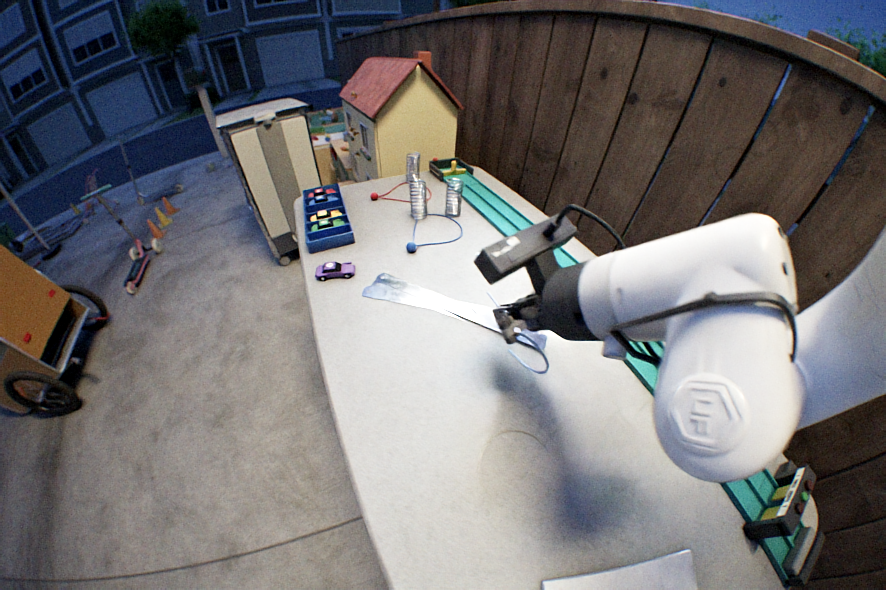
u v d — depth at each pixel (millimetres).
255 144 1017
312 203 649
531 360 393
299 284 1519
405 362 388
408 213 651
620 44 437
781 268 86
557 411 341
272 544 717
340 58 2834
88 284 1507
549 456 303
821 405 94
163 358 1152
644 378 358
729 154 352
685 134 413
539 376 376
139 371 1089
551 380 372
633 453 299
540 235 261
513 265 240
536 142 800
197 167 3011
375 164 834
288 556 698
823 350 97
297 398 1078
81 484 686
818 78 163
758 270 92
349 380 366
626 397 351
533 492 276
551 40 581
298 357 1208
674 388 117
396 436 319
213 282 1524
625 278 167
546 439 317
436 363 388
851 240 203
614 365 386
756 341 89
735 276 102
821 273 261
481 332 425
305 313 1380
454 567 227
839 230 218
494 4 662
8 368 612
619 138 551
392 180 779
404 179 784
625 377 372
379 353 396
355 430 322
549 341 416
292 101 1207
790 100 220
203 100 2495
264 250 1732
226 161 3051
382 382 366
